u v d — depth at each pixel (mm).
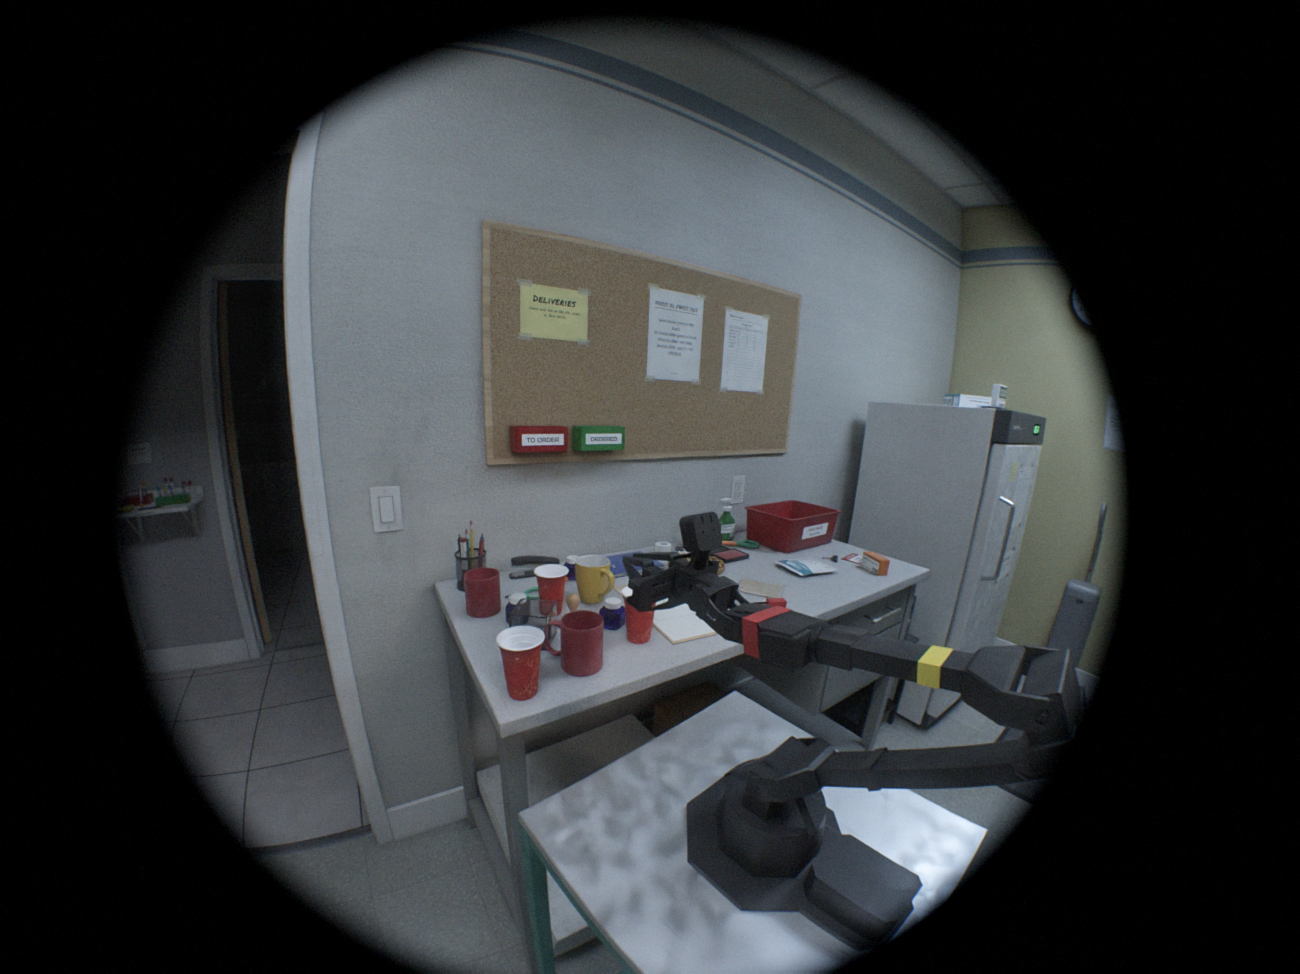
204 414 1861
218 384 1901
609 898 450
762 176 1454
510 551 1300
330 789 1459
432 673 1259
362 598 1113
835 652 406
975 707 301
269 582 3189
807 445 1899
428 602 1208
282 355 3913
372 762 1206
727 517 1626
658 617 1033
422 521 1151
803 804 463
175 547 1899
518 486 1267
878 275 1916
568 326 1216
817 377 1835
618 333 1301
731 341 1527
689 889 462
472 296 1084
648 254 1291
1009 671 295
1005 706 273
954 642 1708
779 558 1479
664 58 1161
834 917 405
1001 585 1848
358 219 910
